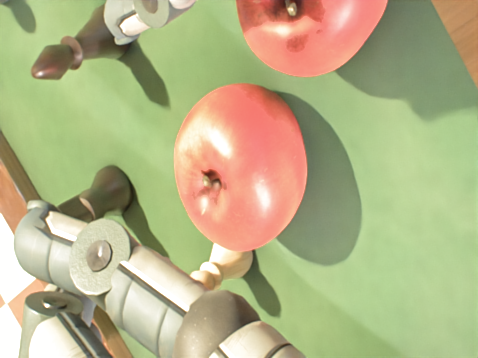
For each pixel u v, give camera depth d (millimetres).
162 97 509
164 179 529
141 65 510
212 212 444
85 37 485
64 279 231
